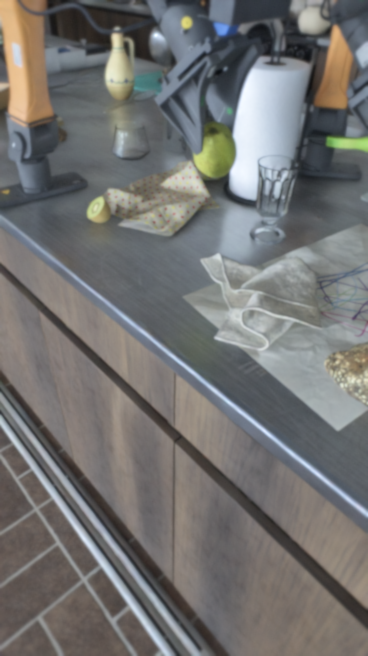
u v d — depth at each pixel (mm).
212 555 843
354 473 462
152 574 1250
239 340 608
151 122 1335
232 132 642
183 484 802
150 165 1081
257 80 796
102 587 1222
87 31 4334
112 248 788
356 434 499
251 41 562
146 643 1127
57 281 848
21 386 1521
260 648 859
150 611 1173
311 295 675
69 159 1100
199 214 893
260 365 578
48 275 871
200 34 546
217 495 714
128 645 1123
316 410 522
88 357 903
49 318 992
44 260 795
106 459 1112
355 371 529
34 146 846
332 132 969
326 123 959
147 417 797
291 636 729
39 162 895
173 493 862
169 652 1107
